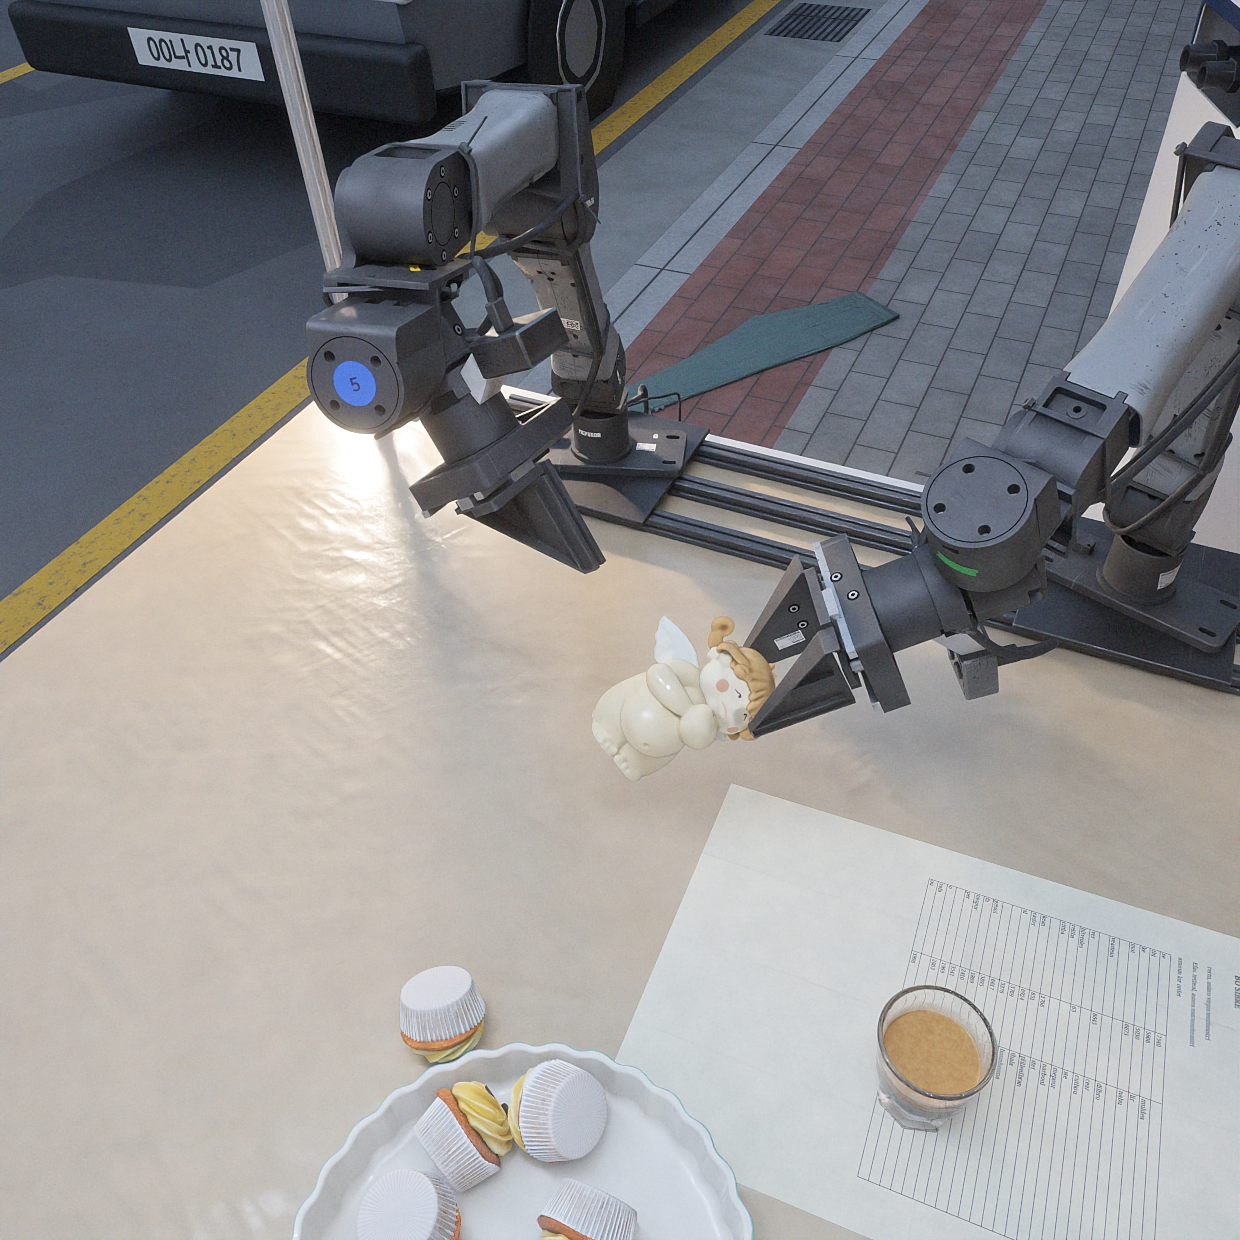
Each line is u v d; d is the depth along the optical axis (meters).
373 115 3.253
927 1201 0.667
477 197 0.658
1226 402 0.790
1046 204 3.324
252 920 0.825
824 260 3.107
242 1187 0.687
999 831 0.859
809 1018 0.754
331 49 3.166
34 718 0.983
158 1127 0.716
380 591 1.091
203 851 0.872
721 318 2.887
